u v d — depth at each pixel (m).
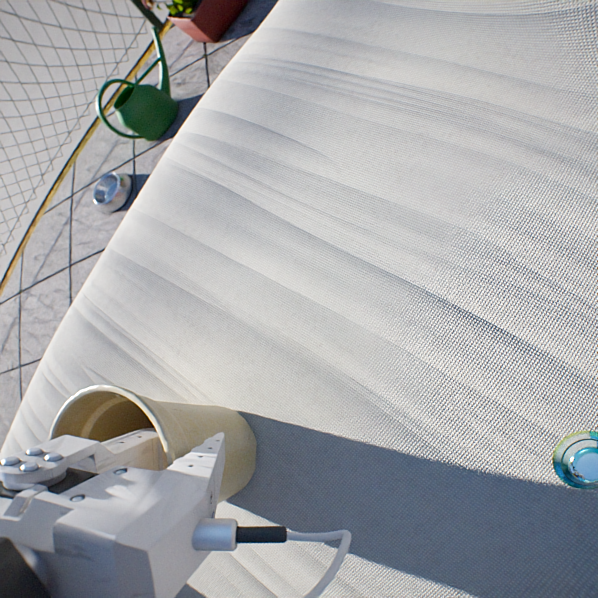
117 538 0.090
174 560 0.104
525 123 0.208
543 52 0.210
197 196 0.296
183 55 1.625
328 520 0.216
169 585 0.100
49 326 1.641
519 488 0.180
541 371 0.186
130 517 0.099
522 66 0.213
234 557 0.236
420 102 0.238
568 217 0.192
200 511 0.120
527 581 0.169
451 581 0.182
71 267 1.644
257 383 0.251
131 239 0.318
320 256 0.248
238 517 0.240
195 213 0.295
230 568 0.235
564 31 0.208
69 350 0.324
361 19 0.267
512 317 0.196
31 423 0.333
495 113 0.217
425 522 0.195
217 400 0.262
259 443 0.243
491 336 0.198
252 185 0.279
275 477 0.234
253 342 0.258
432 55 0.240
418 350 0.212
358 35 0.266
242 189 0.282
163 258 0.302
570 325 0.184
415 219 0.226
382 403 0.215
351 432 0.220
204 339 0.276
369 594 0.198
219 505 0.247
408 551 0.195
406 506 0.200
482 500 0.186
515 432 0.186
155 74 1.683
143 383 0.292
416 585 0.189
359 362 0.225
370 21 0.264
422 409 0.206
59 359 0.328
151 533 0.098
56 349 0.334
